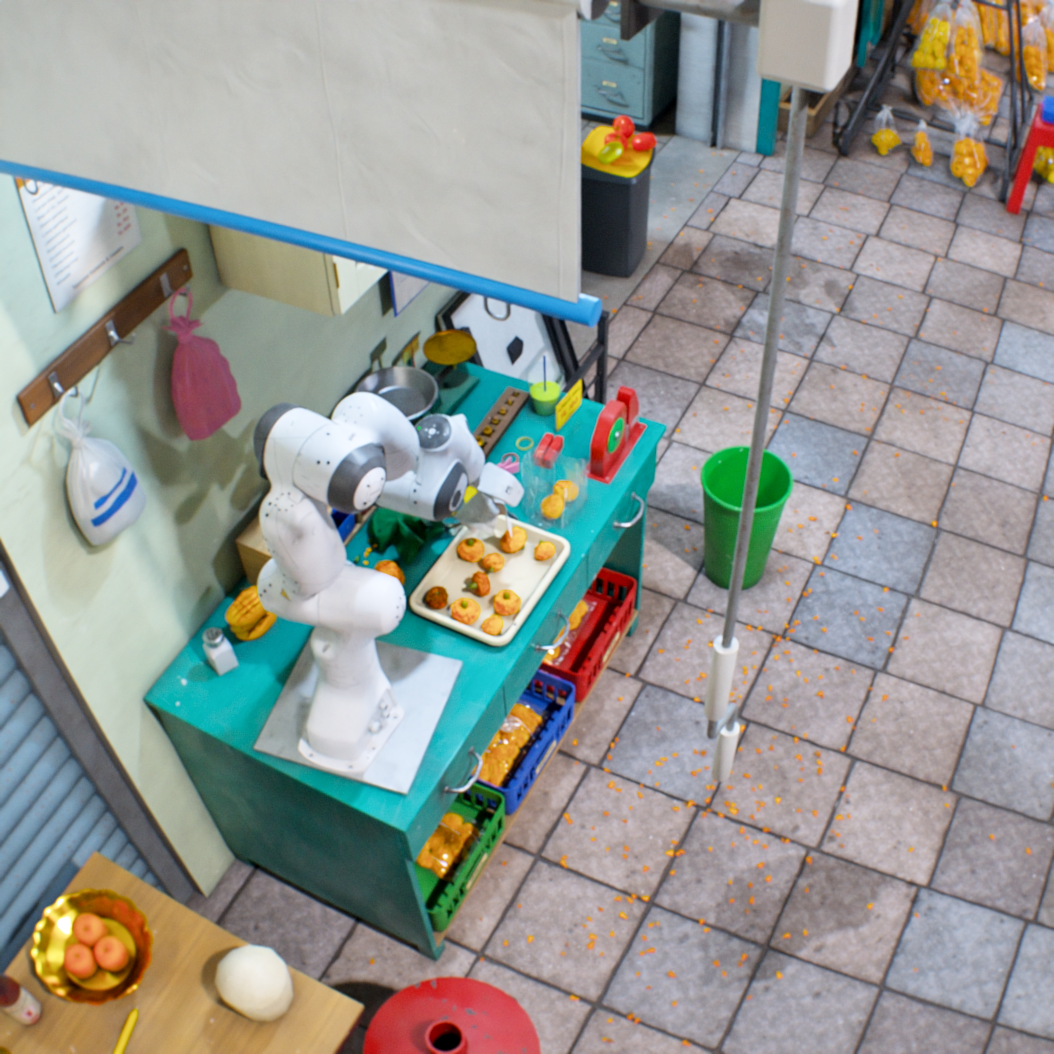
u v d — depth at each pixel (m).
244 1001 1.691
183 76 1.054
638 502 2.788
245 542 2.313
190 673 2.247
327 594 1.897
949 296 4.385
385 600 1.896
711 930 2.638
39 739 2.034
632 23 0.840
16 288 1.577
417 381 2.648
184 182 1.158
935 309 4.324
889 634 3.253
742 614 3.316
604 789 2.923
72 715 2.067
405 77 0.946
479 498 2.340
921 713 3.065
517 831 2.838
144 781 2.291
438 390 2.801
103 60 1.085
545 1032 2.457
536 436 2.720
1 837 1.978
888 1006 2.475
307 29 0.953
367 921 2.653
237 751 2.137
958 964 2.540
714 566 3.330
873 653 3.211
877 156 5.147
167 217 1.847
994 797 2.868
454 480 2.055
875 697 3.108
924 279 4.461
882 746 2.996
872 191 4.921
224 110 1.062
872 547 3.488
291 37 0.966
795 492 3.650
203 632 2.320
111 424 1.890
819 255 4.558
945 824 2.820
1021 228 4.758
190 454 2.132
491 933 2.643
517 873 2.753
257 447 1.708
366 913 2.539
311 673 2.241
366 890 2.412
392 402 2.625
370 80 0.964
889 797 2.885
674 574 3.421
